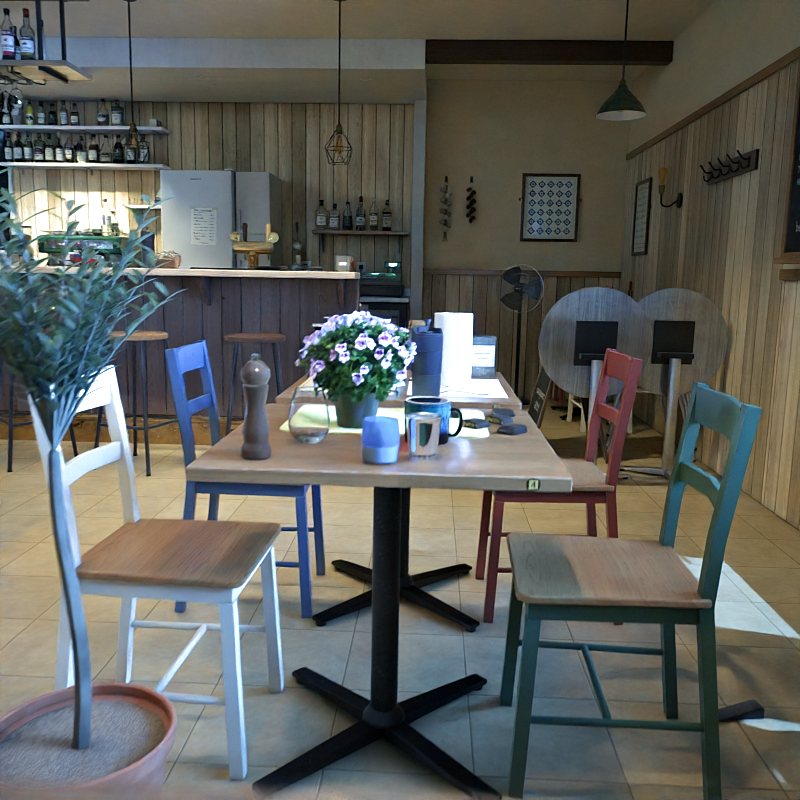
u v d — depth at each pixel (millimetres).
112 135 6810
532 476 1375
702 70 4818
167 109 6754
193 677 2091
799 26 3531
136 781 1247
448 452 1549
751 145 4037
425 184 6752
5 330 1143
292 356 4751
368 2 4773
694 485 1751
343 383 1663
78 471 1740
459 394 2303
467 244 6816
